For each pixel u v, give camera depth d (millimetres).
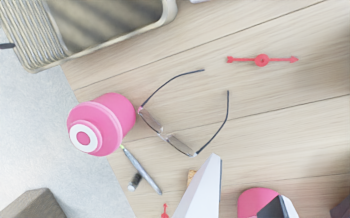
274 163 384
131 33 266
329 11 285
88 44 390
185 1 328
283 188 397
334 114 329
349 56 297
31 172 1800
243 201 393
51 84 1404
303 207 400
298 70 320
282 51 317
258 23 312
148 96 404
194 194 87
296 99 336
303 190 388
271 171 391
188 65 362
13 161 1812
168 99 395
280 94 339
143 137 441
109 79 413
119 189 1589
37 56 354
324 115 333
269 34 313
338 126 333
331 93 319
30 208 1638
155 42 363
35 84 1441
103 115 336
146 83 395
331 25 290
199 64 356
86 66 416
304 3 289
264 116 359
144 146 449
